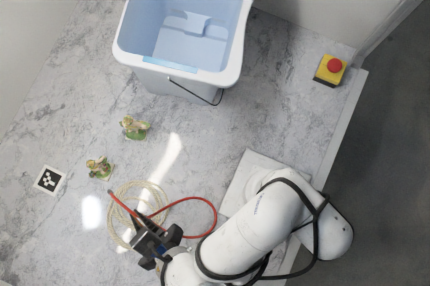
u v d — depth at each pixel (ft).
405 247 6.279
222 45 4.017
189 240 3.743
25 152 3.880
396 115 6.654
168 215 3.782
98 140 3.905
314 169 3.867
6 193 3.809
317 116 3.960
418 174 6.483
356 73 4.041
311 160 3.883
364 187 6.441
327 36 4.095
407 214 6.369
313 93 4.001
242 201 3.755
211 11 3.877
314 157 3.888
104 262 3.704
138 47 3.471
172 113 3.957
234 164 3.871
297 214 2.100
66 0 3.945
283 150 3.898
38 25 3.678
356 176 6.471
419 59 6.829
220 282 2.270
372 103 6.688
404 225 6.339
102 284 3.669
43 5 3.622
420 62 6.820
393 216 6.362
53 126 3.926
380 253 6.261
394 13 3.187
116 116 3.948
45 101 3.971
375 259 6.244
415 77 6.772
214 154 3.887
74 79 4.012
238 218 2.110
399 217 6.360
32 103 3.966
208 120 3.946
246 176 3.813
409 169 6.496
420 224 6.343
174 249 2.580
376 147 6.557
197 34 3.969
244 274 2.246
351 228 2.298
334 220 2.211
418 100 6.702
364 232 6.316
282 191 2.108
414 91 6.729
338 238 2.187
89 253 3.717
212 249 2.205
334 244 2.186
